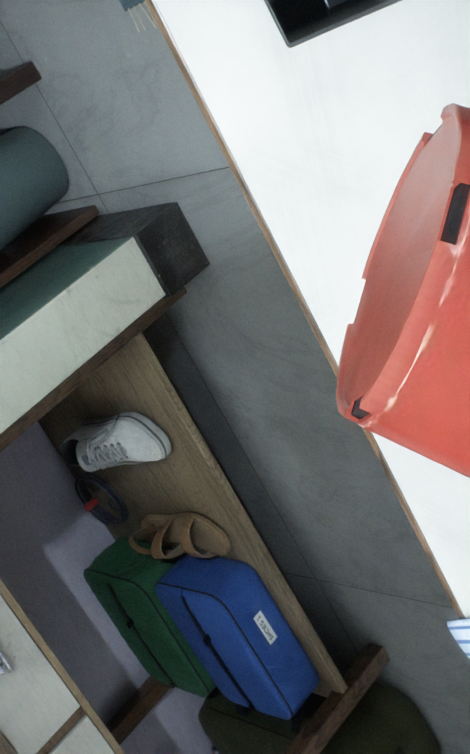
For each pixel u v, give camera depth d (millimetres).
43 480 2343
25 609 2317
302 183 433
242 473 2165
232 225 1708
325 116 404
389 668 2270
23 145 1863
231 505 1978
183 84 1581
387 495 1889
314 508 2071
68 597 2385
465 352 242
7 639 1672
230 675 2153
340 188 421
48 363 1623
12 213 1828
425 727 2269
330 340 483
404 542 1944
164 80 1602
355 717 2224
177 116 1633
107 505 2337
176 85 1592
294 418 1927
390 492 1877
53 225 1929
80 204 1947
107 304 1690
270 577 2054
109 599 2296
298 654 2129
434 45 354
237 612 2032
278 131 424
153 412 1951
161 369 1869
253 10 394
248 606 2053
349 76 385
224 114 438
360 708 2245
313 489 2031
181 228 1766
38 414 1707
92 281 1672
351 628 2270
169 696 2564
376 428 272
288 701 2109
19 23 1740
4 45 1802
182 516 2102
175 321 1982
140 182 1793
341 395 293
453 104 269
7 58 1818
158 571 2209
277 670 2090
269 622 2088
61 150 1882
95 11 1607
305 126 413
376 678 2336
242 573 2055
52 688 1724
